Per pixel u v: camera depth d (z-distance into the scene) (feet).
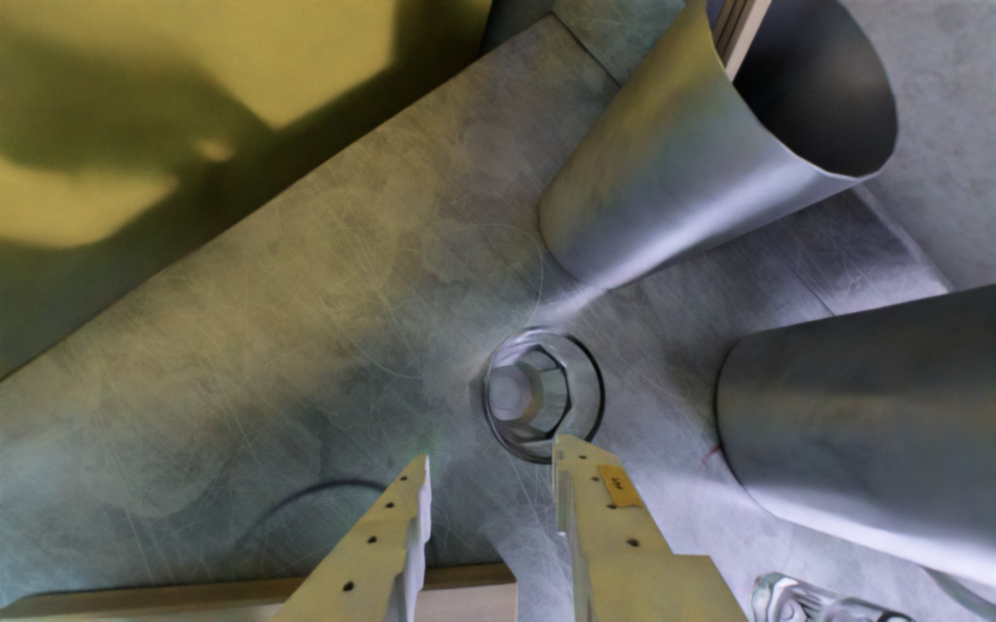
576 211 0.569
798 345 0.627
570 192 0.573
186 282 0.505
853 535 0.557
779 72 0.489
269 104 0.640
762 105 0.523
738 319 0.793
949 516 0.423
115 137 0.489
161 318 0.488
